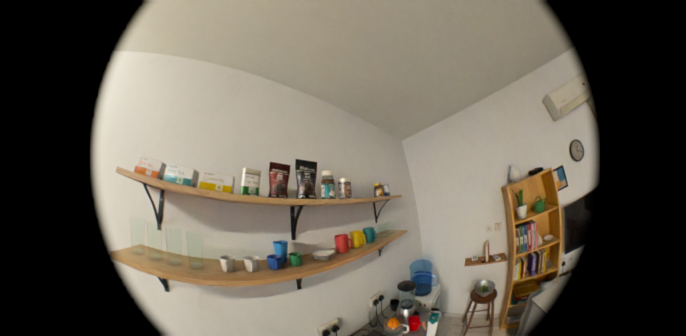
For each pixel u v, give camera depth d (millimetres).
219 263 273
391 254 971
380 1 387
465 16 323
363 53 722
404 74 882
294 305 391
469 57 605
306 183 601
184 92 358
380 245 647
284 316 326
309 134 893
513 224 479
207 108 464
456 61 679
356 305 570
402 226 1224
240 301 257
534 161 476
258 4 308
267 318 274
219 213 392
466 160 1186
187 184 253
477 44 472
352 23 522
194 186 288
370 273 760
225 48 461
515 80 588
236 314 202
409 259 1113
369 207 1012
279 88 850
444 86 955
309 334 314
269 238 501
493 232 731
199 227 303
